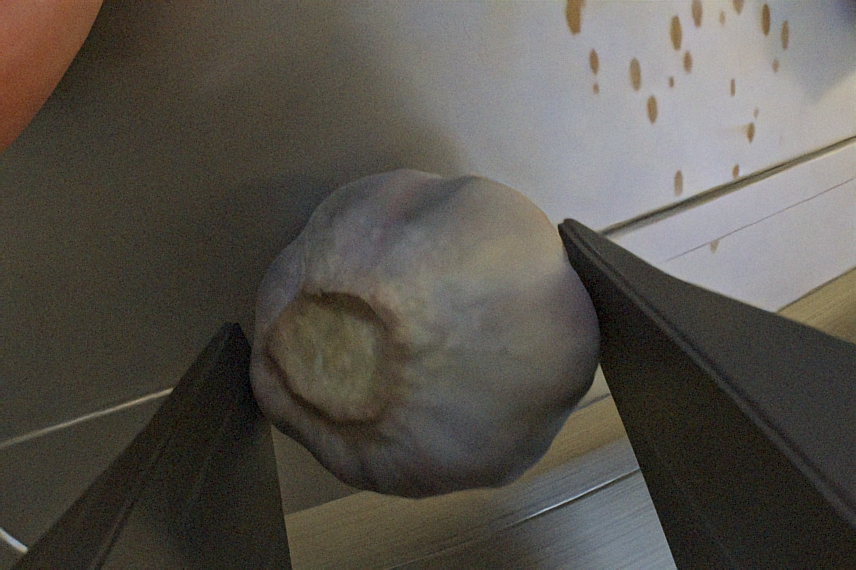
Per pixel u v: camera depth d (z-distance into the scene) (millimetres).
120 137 83
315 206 99
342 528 162
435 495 77
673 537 68
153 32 77
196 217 94
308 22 83
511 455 67
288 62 86
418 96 95
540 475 164
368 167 98
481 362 63
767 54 110
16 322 91
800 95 119
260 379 79
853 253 159
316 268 74
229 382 80
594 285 75
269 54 84
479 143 102
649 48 102
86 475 114
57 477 112
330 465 78
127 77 79
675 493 63
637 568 121
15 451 102
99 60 76
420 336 65
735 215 127
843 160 131
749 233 136
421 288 67
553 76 100
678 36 101
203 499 63
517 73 97
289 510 138
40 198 83
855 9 111
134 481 54
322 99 90
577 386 67
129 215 89
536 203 112
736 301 53
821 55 115
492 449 66
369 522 162
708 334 50
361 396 68
